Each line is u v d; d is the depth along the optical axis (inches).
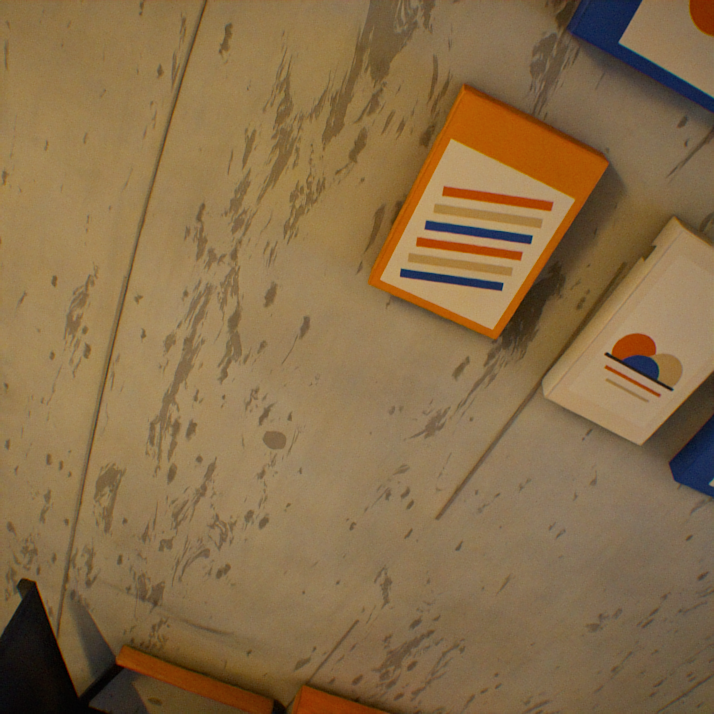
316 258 28.87
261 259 29.25
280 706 51.52
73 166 27.84
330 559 39.89
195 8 23.58
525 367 30.50
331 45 23.82
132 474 38.16
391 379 31.89
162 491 38.60
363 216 27.50
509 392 31.39
